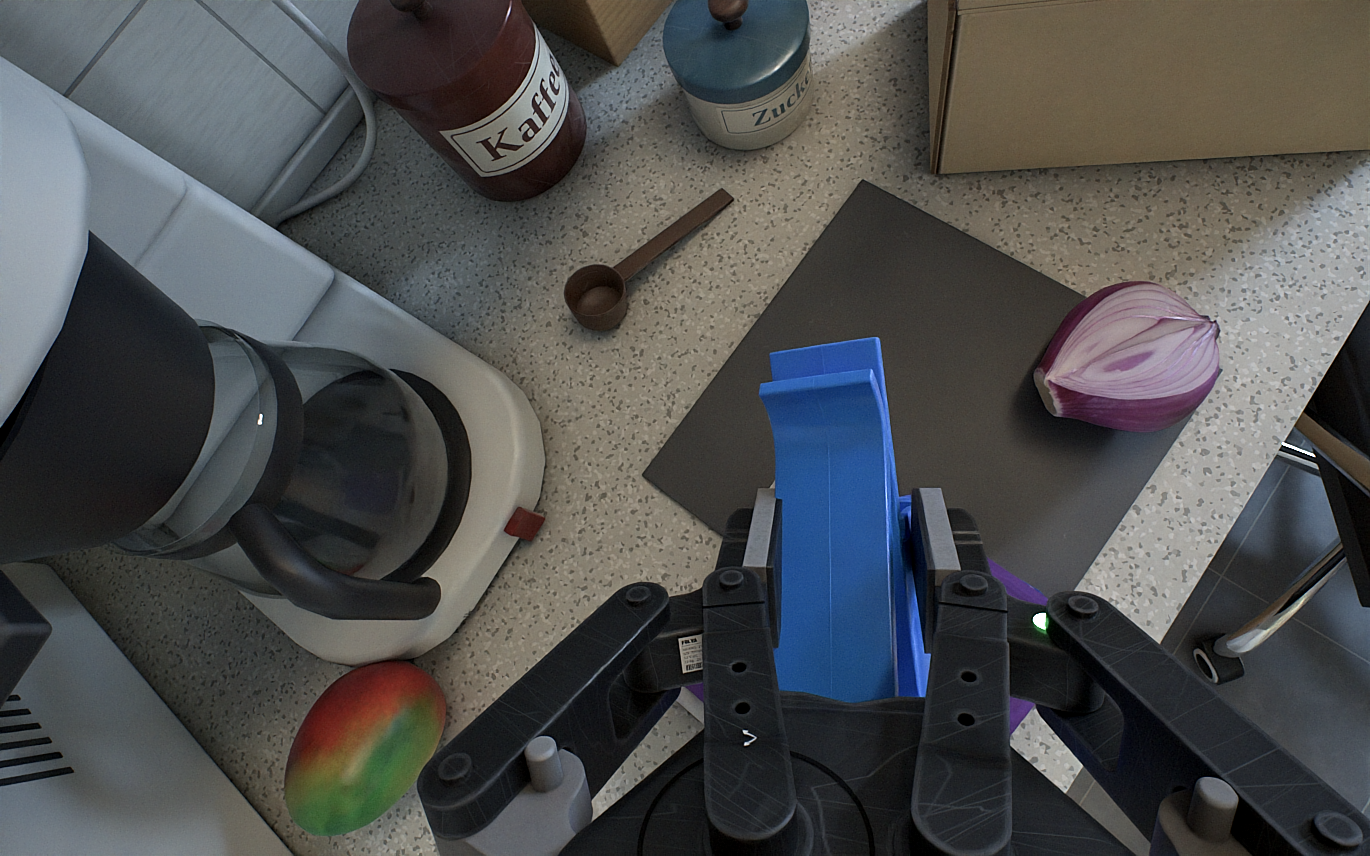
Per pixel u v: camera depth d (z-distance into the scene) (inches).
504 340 18.77
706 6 16.77
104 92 16.51
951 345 16.06
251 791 17.24
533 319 18.74
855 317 16.71
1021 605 5.73
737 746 4.16
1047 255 16.24
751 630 5.20
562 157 19.02
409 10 15.20
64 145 7.62
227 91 18.60
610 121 19.75
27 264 6.99
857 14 18.88
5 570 18.20
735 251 17.95
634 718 5.81
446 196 20.34
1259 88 13.72
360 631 15.92
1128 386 13.09
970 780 3.80
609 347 18.06
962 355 15.96
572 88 20.31
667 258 18.32
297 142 20.81
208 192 14.78
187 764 16.39
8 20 14.51
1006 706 4.35
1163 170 16.13
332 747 14.03
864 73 18.40
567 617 16.60
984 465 15.29
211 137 18.88
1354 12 11.84
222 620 18.57
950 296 16.34
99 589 19.66
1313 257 15.00
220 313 16.10
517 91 16.58
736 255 17.92
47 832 12.88
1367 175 15.16
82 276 8.49
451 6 15.67
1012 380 15.59
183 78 17.64
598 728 5.31
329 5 19.49
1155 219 15.91
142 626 19.06
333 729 14.26
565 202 19.41
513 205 19.76
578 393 17.93
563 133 18.61
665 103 19.50
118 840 13.65
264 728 17.56
